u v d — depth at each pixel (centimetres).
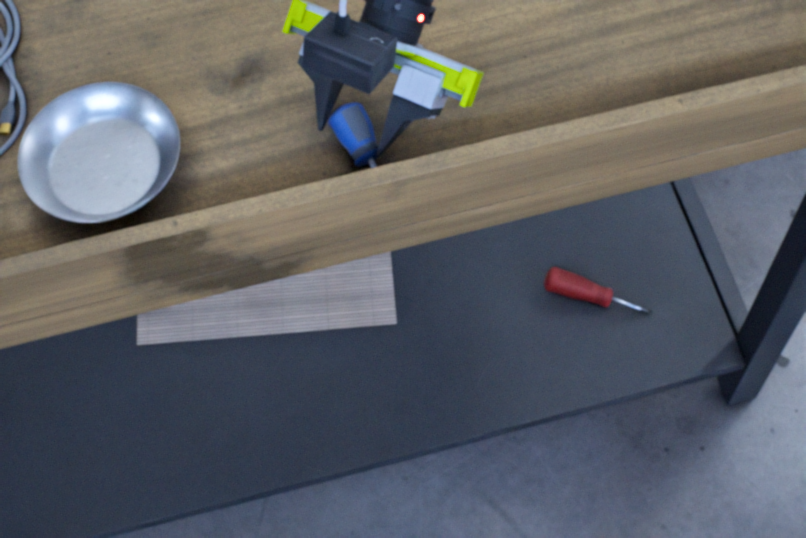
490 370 183.6
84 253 105.6
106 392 183.1
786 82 112.2
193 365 184.8
